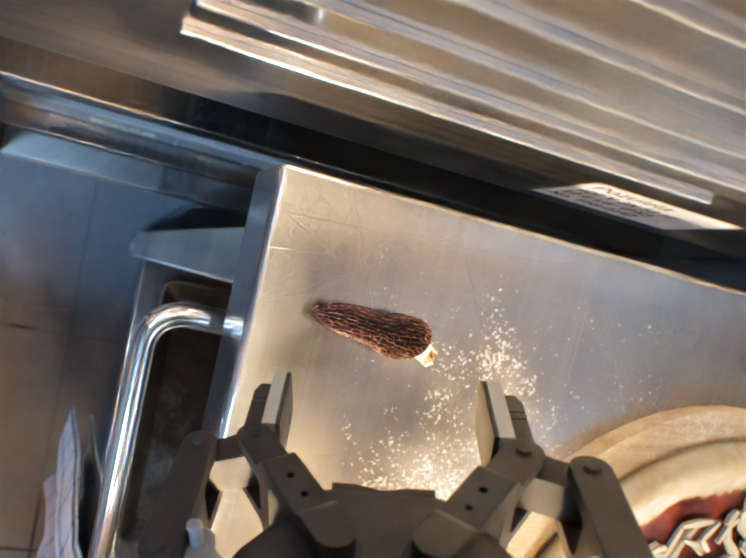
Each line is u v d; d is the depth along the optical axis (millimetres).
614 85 192
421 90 233
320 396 307
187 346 943
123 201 1103
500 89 225
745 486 364
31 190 1063
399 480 327
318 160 693
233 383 296
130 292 1136
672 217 355
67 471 490
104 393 1160
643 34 159
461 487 184
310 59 236
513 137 269
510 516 192
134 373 336
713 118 200
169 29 238
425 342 291
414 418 322
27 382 1123
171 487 201
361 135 328
